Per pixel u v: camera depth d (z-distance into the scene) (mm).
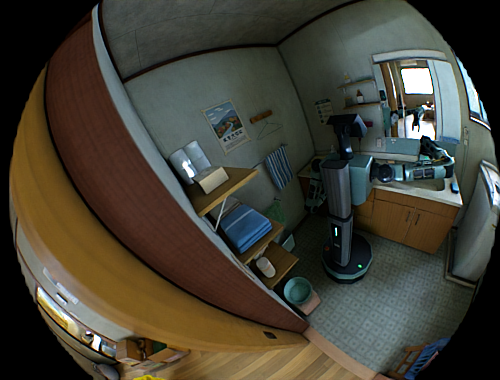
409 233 832
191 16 382
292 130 1539
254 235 624
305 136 1688
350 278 949
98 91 95
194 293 241
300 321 695
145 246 179
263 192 1475
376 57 539
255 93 1182
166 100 803
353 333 667
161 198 184
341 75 959
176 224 203
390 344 393
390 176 505
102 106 107
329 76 1054
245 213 755
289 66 1273
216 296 275
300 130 1616
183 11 316
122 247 160
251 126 1239
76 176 104
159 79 724
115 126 126
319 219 1911
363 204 1167
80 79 66
